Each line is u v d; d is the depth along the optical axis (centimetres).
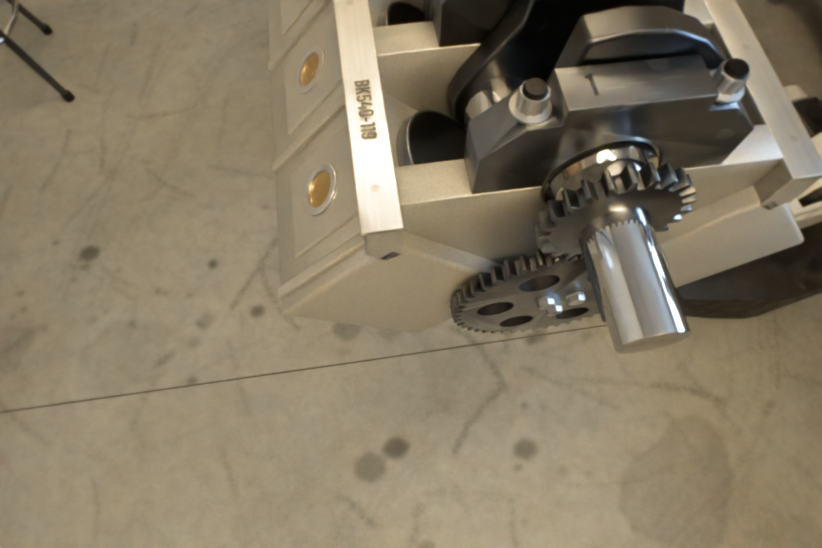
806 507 108.3
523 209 32.8
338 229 36.2
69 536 105.8
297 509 108.1
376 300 40.1
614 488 109.8
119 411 115.5
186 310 124.6
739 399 117.0
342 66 33.9
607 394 117.4
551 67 34.9
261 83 151.1
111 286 126.9
